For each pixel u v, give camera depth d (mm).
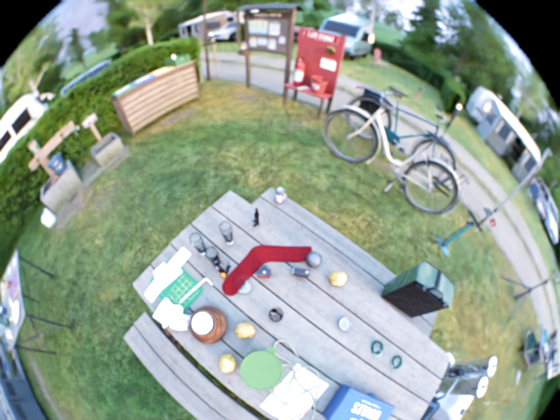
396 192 2127
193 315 712
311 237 1308
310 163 2217
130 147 2418
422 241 1833
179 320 775
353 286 866
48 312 1306
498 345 1209
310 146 2390
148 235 1775
